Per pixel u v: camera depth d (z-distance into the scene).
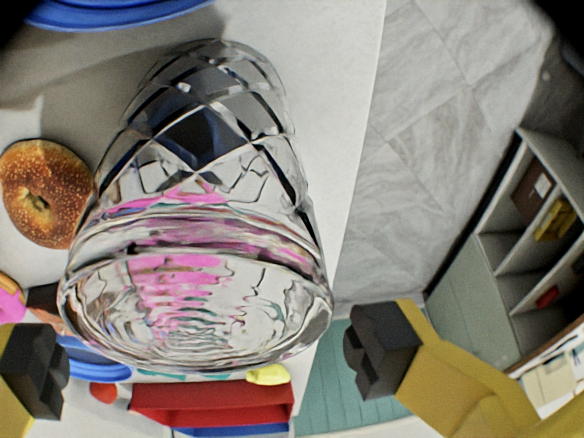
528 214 1.320
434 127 1.212
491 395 0.051
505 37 0.803
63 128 0.169
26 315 0.361
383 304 0.074
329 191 0.260
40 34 0.107
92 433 0.606
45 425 0.437
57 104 0.153
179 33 0.139
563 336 0.980
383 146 1.293
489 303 1.580
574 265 1.022
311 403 2.016
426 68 0.975
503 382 0.053
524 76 0.942
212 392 0.632
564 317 1.397
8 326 0.054
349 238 1.797
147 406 0.602
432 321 2.290
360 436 1.897
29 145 0.160
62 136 0.174
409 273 2.193
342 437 1.896
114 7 0.107
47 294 0.300
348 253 1.913
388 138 1.258
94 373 0.519
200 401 0.619
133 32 0.131
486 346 1.609
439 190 1.540
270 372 0.563
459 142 1.280
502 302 1.468
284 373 0.589
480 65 0.937
